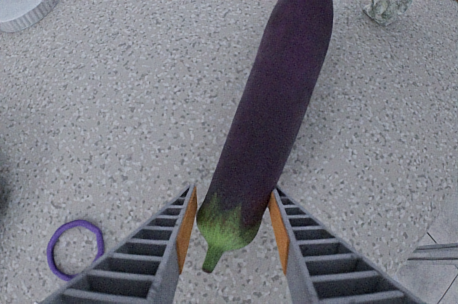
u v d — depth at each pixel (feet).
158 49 0.721
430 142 0.600
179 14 0.769
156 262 0.284
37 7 0.759
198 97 0.661
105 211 0.565
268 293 0.496
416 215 0.536
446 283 2.928
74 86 0.688
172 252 0.308
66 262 0.523
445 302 2.829
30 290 0.498
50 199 0.576
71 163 0.607
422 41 0.722
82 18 0.786
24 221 0.556
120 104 0.661
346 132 0.617
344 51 0.706
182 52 0.714
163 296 0.256
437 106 0.637
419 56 0.700
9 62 0.737
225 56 0.705
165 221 0.385
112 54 0.722
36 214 0.563
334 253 0.310
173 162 0.602
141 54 0.717
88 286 0.256
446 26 0.751
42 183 0.590
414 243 0.517
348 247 0.291
